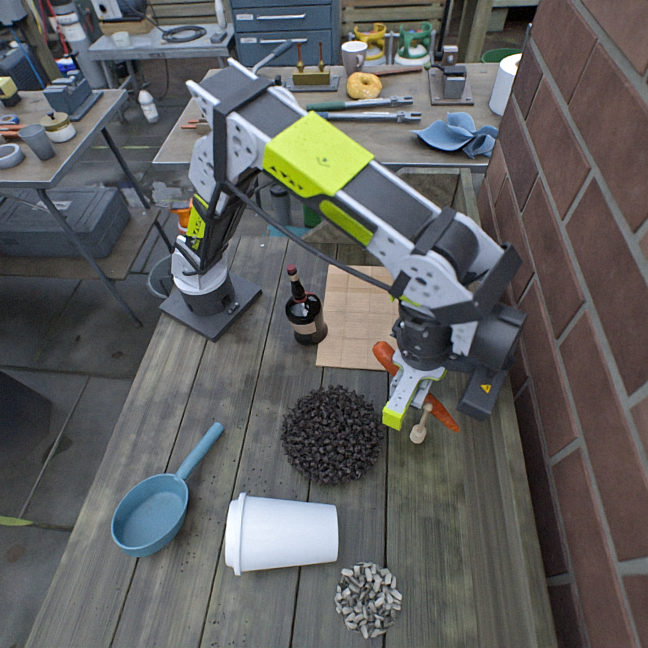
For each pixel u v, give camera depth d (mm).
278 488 572
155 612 493
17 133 1316
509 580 381
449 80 1137
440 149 1040
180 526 533
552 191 478
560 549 412
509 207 623
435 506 544
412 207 359
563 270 441
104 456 615
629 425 324
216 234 533
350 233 361
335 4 2368
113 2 2602
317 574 507
